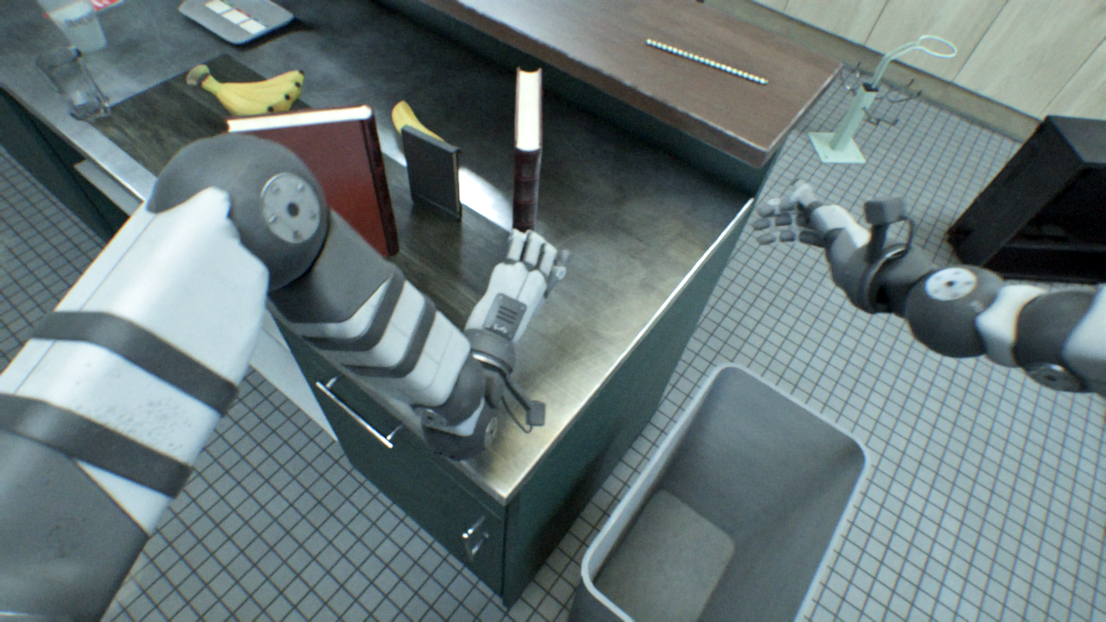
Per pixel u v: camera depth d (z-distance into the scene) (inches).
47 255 76.20
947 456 68.13
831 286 82.40
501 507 31.83
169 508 58.79
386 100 42.95
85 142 38.24
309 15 49.10
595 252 35.59
